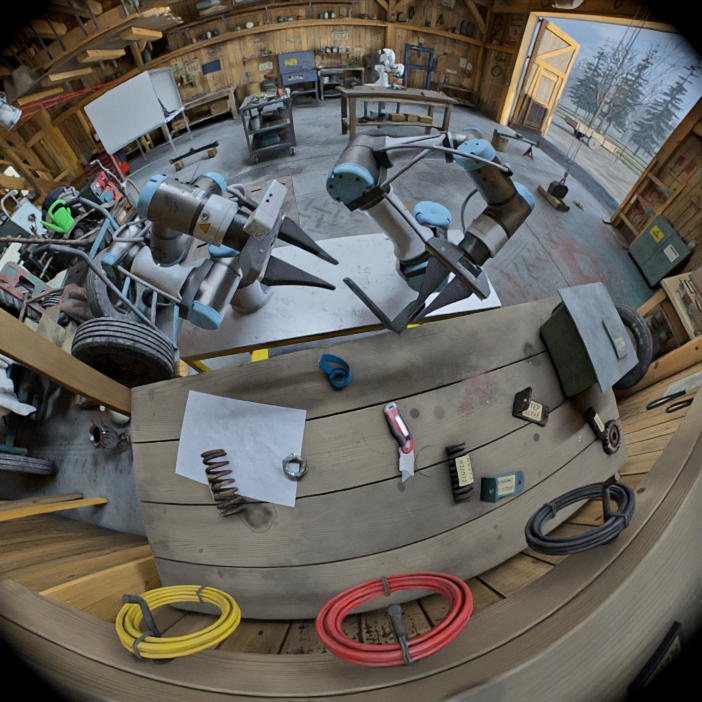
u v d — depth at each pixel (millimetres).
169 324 1648
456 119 3702
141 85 1517
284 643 256
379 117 2547
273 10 1887
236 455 510
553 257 1936
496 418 536
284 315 660
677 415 386
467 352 606
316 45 2919
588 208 2564
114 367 1169
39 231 1570
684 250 1137
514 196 300
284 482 489
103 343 857
